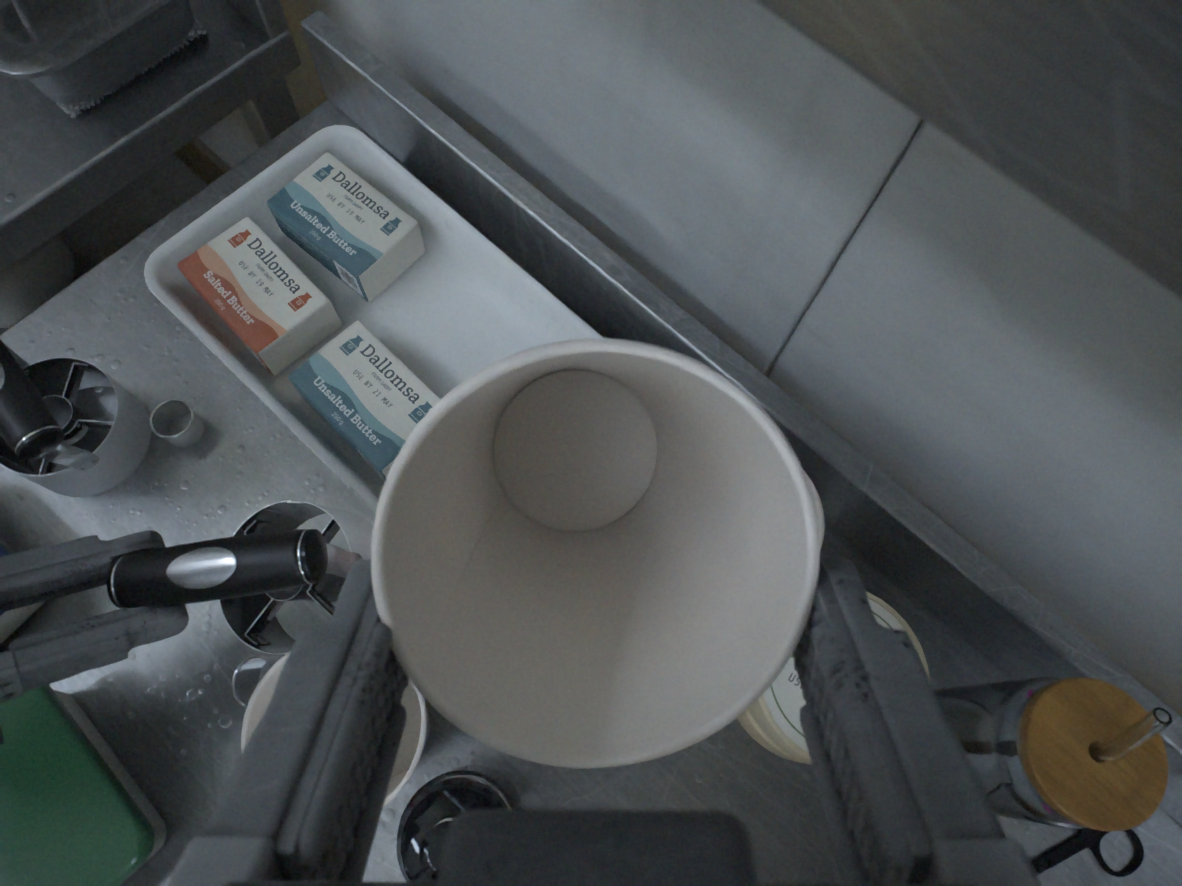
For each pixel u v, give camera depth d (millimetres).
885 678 140
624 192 591
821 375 577
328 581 463
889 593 564
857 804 136
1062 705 393
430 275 631
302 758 127
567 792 509
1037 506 508
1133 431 410
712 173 504
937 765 124
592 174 605
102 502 558
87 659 382
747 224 515
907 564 533
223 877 108
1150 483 427
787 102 419
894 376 518
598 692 189
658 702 181
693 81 458
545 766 514
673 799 511
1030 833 514
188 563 381
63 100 631
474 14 567
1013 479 506
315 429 573
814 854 504
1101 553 496
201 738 509
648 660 198
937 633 556
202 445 576
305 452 578
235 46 678
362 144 623
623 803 508
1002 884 106
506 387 213
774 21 389
